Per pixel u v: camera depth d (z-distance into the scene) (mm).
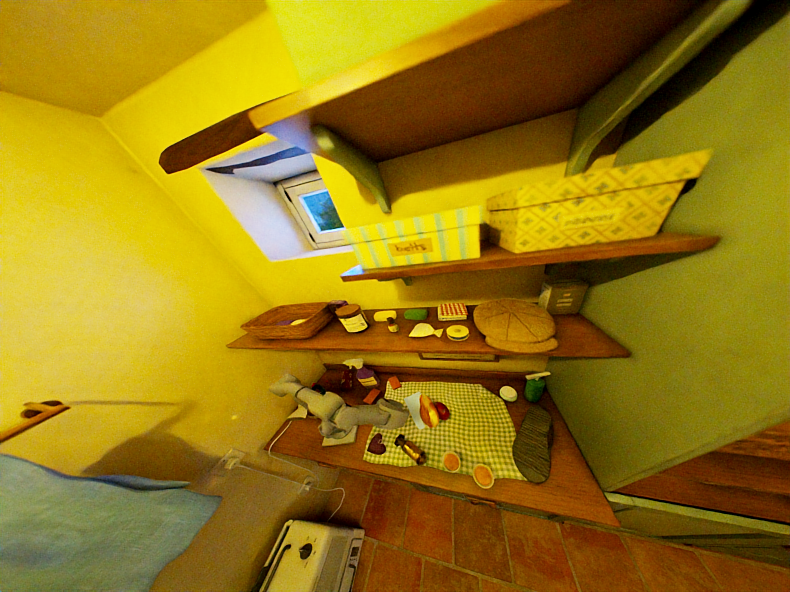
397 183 496
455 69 210
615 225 286
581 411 603
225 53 397
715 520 468
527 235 310
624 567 788
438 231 330
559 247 316
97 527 346
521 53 204
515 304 568
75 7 301
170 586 553
